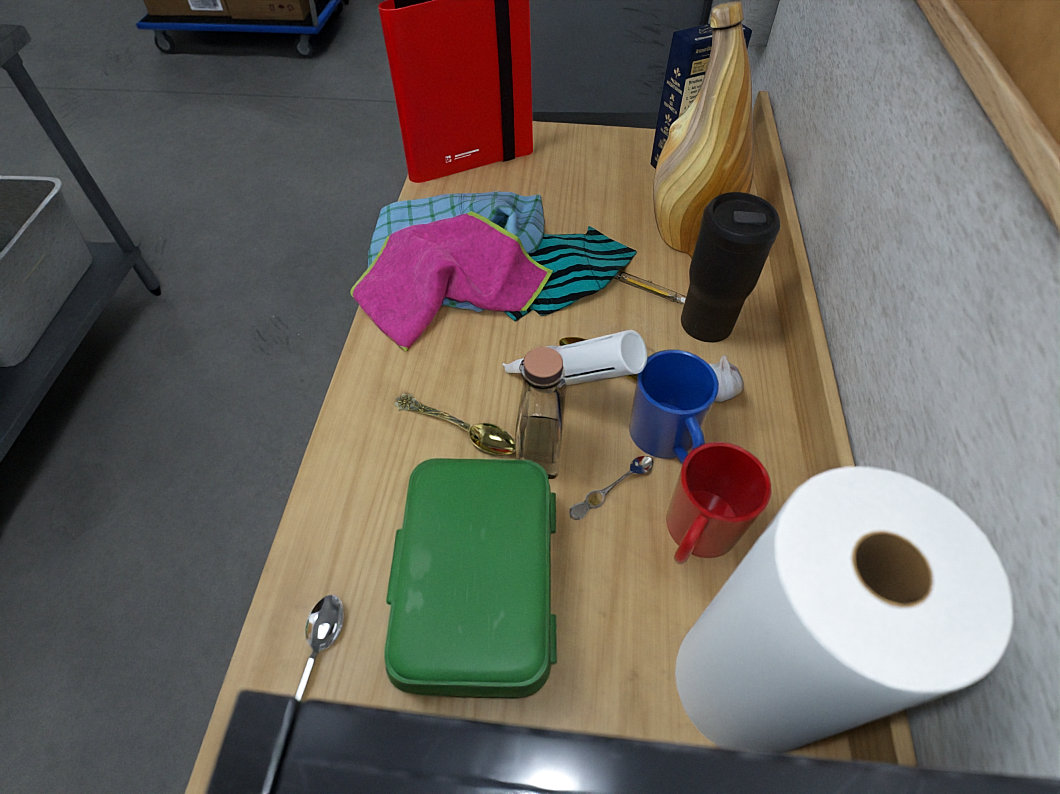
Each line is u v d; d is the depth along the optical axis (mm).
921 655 303
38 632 1439
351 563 619
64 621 1455
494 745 272
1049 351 366
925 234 514
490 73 900
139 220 2326
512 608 520
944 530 342
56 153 2594
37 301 1687
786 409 729
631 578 611
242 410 1816
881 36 620
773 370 763
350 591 603
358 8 3396
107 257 1912
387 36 804
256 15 2941
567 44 1752
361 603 596
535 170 1003
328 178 2474
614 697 548
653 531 640
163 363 1919
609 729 532
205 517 1616
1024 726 356
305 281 2130
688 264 874
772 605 341
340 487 669
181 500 1645
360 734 274
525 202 950
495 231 835
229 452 1732
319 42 3160
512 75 916
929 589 322
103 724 1326
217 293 2097
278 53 3094
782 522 345
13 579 1513
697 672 487
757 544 386
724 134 746
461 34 840
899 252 555
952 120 486
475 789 262
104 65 3044
